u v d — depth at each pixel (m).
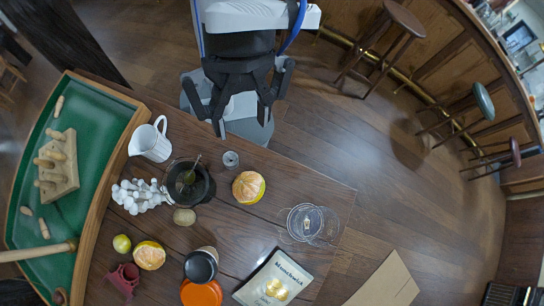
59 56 0.329
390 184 1.297
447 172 1.450
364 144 1.332
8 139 0.797
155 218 0.384
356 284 1.095
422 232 1.258
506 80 0.686
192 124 0.445
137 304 0.322
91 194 0.348
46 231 0.275
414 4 0.799
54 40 0.274
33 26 0.166
